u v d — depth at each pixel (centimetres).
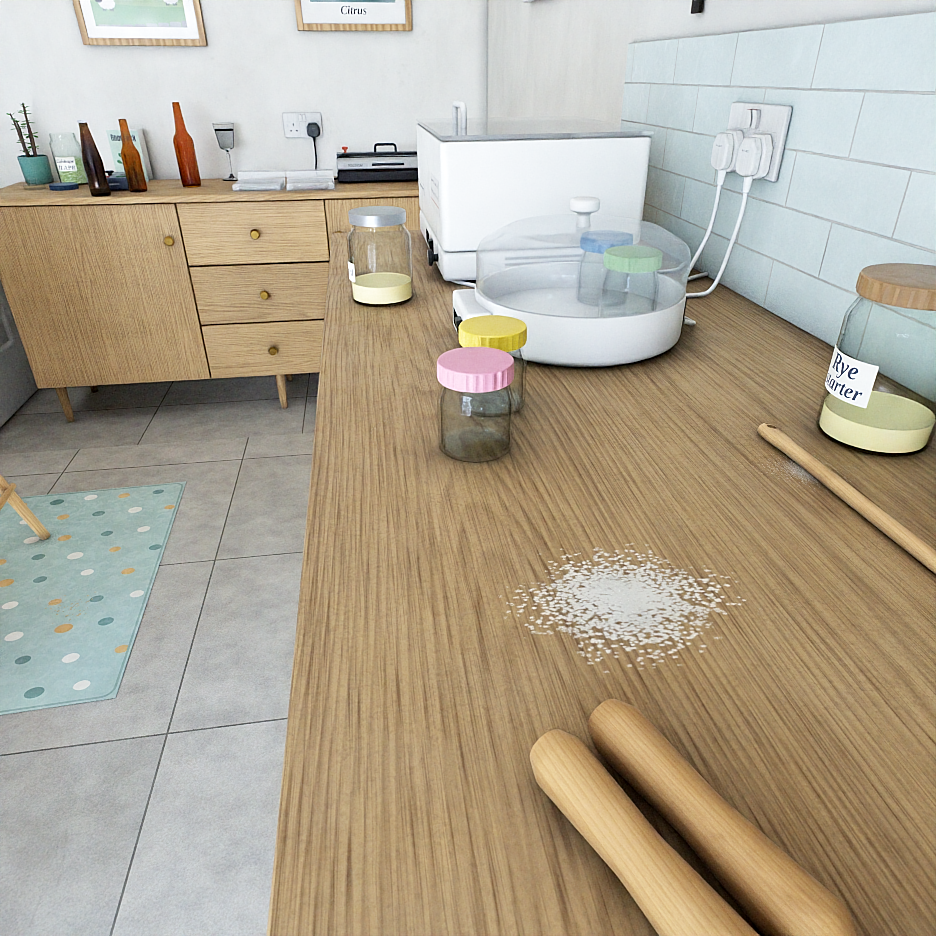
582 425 64.8
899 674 38.0
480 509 52.5
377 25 261.0
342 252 127.5
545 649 39.7
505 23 237.8
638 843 27.1
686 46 111.8
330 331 88.8
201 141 272.7
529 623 41.6
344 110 274.5
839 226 79.5
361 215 92.4
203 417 280.9
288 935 26.8
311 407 288.6
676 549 47.9
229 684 158.3
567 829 30.4
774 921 25.2
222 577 191.8
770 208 92.3
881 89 72.0
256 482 236.0
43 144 265.9
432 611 42.6
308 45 262.6
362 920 27.3
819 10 81.6
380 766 33.2
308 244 252.3
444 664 38.8
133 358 263.1
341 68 267.7
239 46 259.7
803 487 54.9
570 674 38.1
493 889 28.2
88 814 131.4
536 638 40.5
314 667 38.7
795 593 43.9
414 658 39.2
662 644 40.0
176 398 297.4
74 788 136.1
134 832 128.1
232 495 228.9
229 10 254.2
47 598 184.6
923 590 44.1
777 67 88.8
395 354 81.4
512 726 35.1
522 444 61.6
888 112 71.3
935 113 65.7
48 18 248.2
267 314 262.3
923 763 33.2
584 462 58.6
